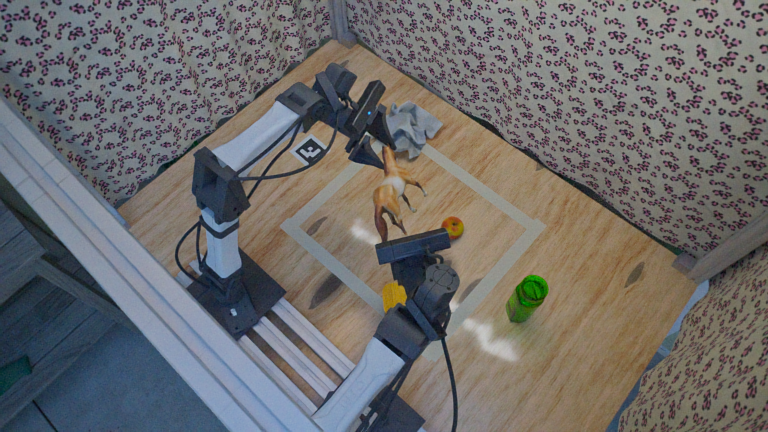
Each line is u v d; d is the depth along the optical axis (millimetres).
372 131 1176
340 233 1422
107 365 2168
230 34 1408
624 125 1229
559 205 1451
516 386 1226
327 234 1421
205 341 358
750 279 1049
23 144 439
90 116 1240
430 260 935
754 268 1105
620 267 1361
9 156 434
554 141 1417
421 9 1435
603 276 1350
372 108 1044
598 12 1060
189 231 1076
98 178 1380
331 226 1432
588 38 1120
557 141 1406
